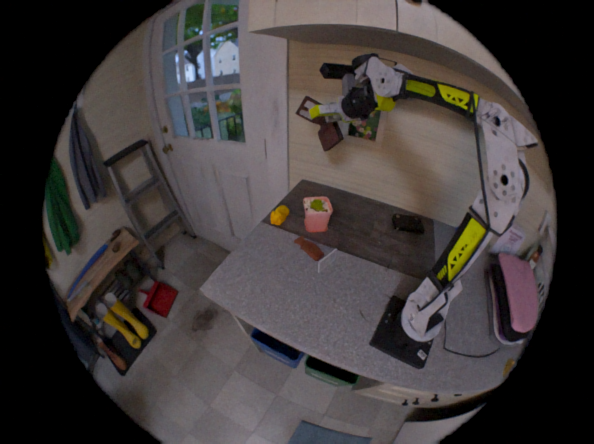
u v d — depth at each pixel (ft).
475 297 1.458
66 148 1.868
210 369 3.311
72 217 2.469
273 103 2.305
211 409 2.654
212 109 2.858
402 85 0.766
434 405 1.936
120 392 2.103
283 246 1.957
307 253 1.824
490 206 0.549
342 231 2.116
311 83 2.002
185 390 2.852
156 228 4.750
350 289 1.617
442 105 0.620
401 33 0.686
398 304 1.443
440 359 1.103
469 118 0.523
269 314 1.448
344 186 2.695
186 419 2.322
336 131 1.596
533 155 1.027
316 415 2.743
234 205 4.148
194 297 4.539
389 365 1.138
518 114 0.925
